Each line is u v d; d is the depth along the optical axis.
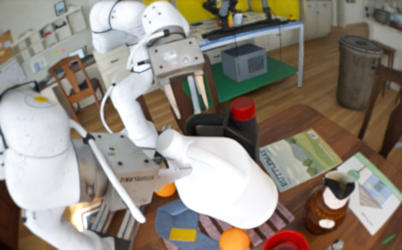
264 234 0.528
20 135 0.134
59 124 0.162
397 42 1.795
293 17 1.933
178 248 0.535
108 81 2.569
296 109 0.940
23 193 0.142
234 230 0.487
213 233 0.560
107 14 0.443
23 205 0.146
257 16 2.324
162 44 0.387
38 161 0.147
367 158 0.638
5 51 1.934
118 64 2.523
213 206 0.353
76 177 0.186
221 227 0.571
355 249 0.410
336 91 2.313
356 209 0.504
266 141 0.818
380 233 0.411
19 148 0.135
